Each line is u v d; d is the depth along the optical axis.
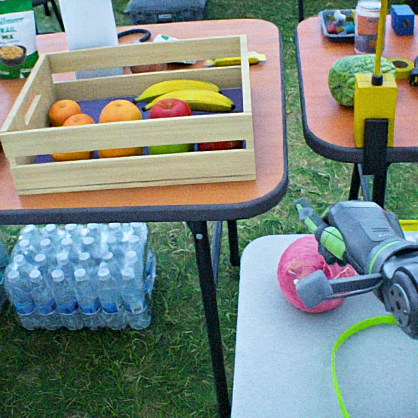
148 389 1.633
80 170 1.040
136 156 1.027
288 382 0.735
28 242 1.815
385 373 0.728
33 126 1.135
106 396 1.626
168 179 1.054
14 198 1.071
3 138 1.003
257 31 1.497
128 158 1.025
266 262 0.895
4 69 1.421
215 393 1.604
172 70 1.376
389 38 1.416
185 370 1.670
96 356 1.733
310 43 1.422
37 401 1.628
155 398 1.609
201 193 1.029
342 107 1.193
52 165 1.035
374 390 0.712
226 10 3.540
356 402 0.702
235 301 1.826
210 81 1.256
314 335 0.786
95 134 0.995
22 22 1.352
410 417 0.676
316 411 0.700
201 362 1.686
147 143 1.004
